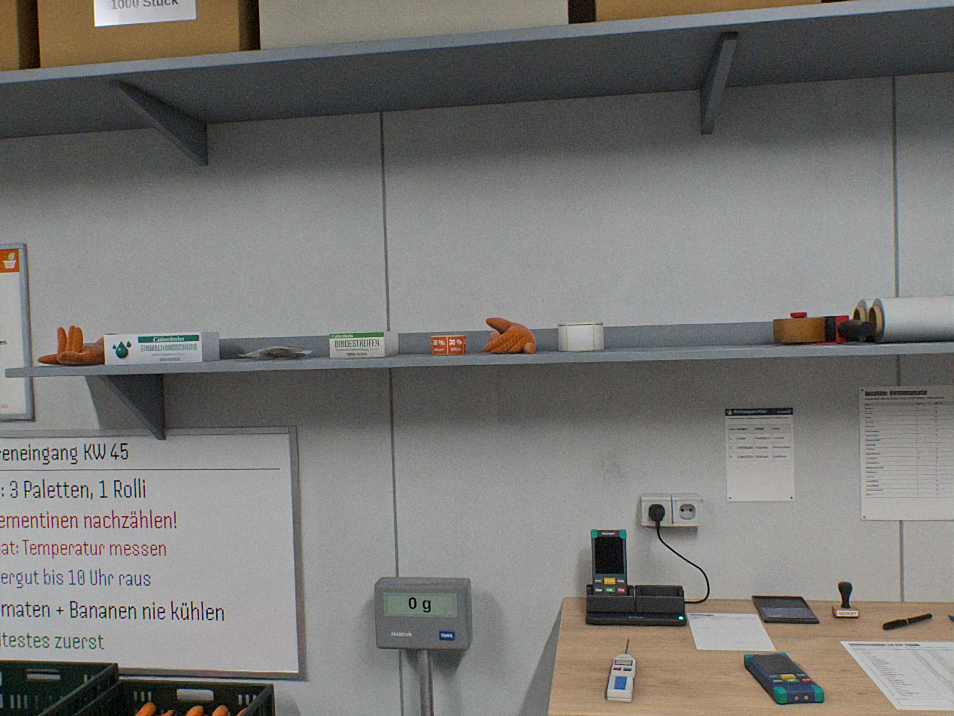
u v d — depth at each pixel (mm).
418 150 2010
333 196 2043
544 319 1981
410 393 2033
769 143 1896
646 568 1968
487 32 1556
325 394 2064
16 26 1719
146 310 2122
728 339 1914
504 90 1864
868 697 1417
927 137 1848
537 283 1981
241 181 2075
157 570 2138
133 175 2115
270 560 2095
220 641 2121
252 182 2071
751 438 1920
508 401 2000
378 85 1796
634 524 1968
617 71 1751
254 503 2095
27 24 1748
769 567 1928
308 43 1649
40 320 2165
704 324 1920
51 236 2152
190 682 2065
